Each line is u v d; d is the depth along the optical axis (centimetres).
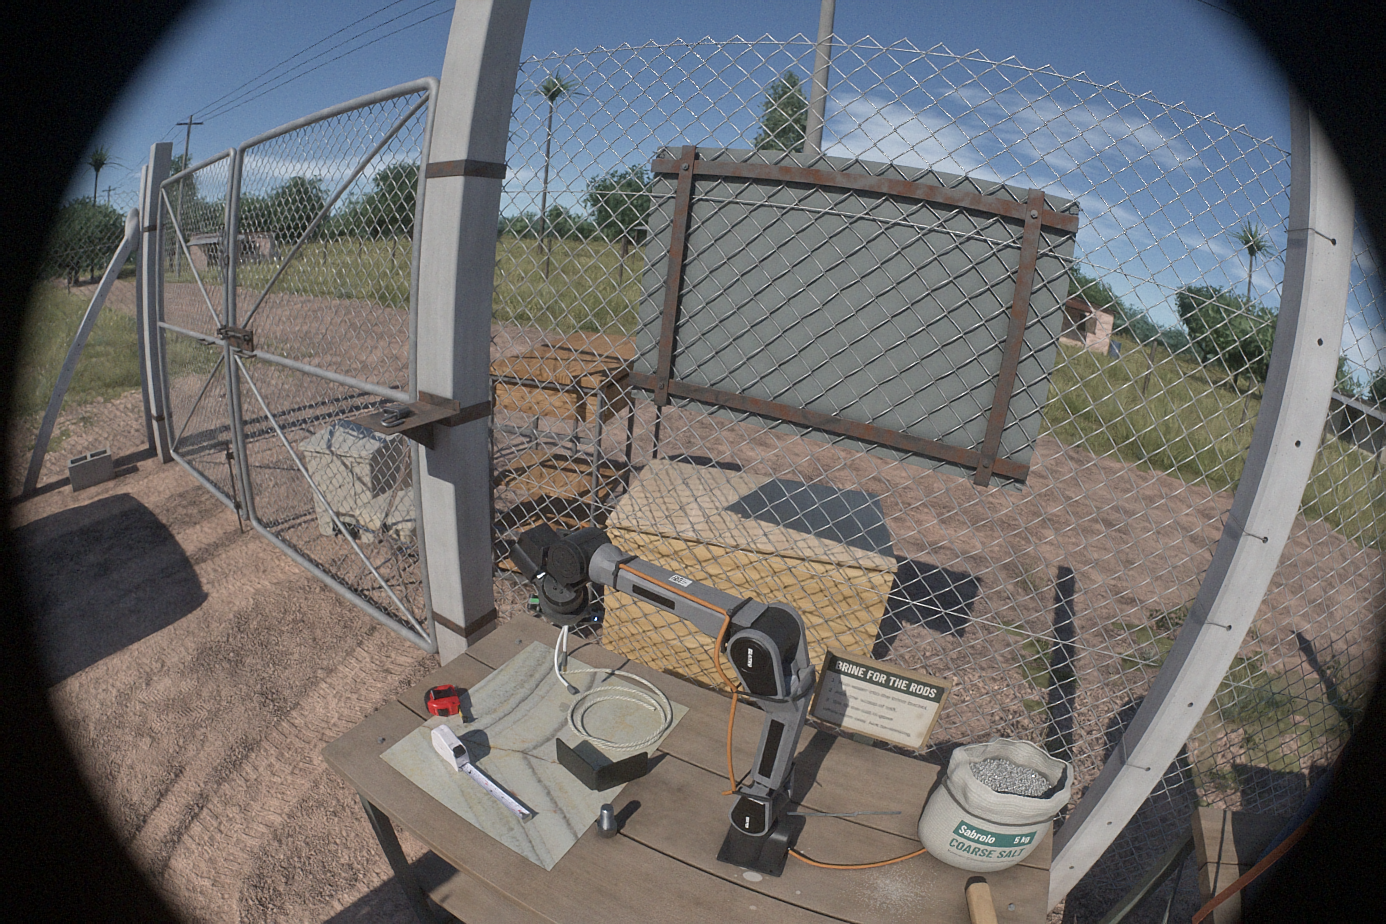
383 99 145.1
